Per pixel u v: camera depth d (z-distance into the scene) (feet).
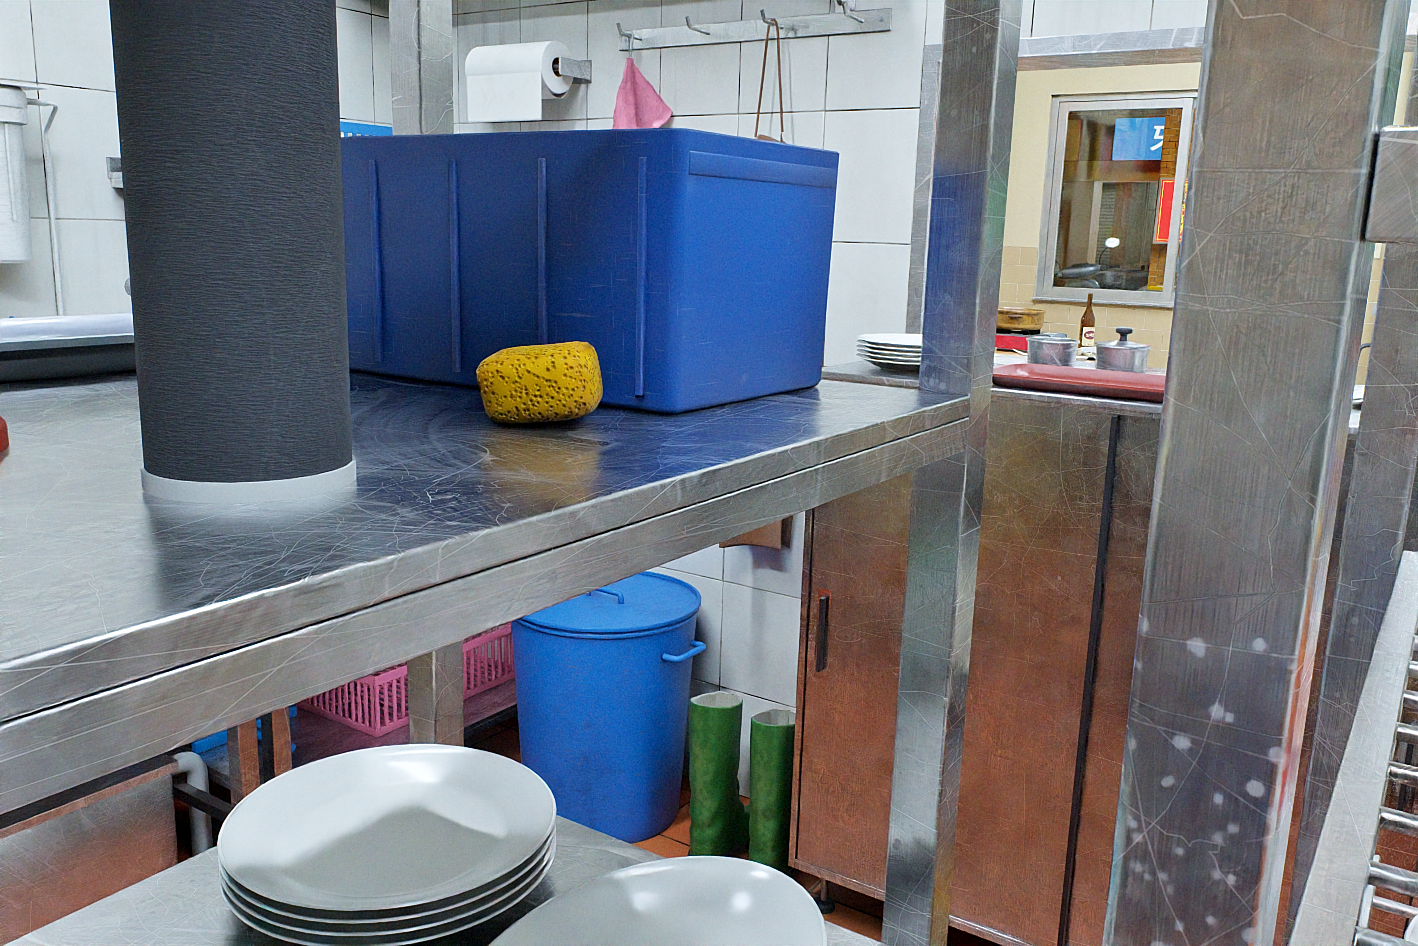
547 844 2.395
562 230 1.751
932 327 2.042
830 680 6.817
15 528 1.001
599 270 1.725
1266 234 0.557
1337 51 0.529
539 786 2.596
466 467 1.304
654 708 7.815
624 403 1.746
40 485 1.159
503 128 9.004
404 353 1.996
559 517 1.127
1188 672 0.610
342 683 0.929
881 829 6.784
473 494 1.176
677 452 1.428
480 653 8.976
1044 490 5.914
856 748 6.791
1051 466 5.874
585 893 2.236
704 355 1.742
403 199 1.929
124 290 7.841
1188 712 0.614
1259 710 0.593
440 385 1.947
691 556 8.645
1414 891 0.880
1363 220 0.538
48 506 1.078
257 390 1.100
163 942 2.236
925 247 7.195
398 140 1.910
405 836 2.454
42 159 7.282
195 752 7.855
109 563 0.909
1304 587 0.574
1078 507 5.830
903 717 2.199
